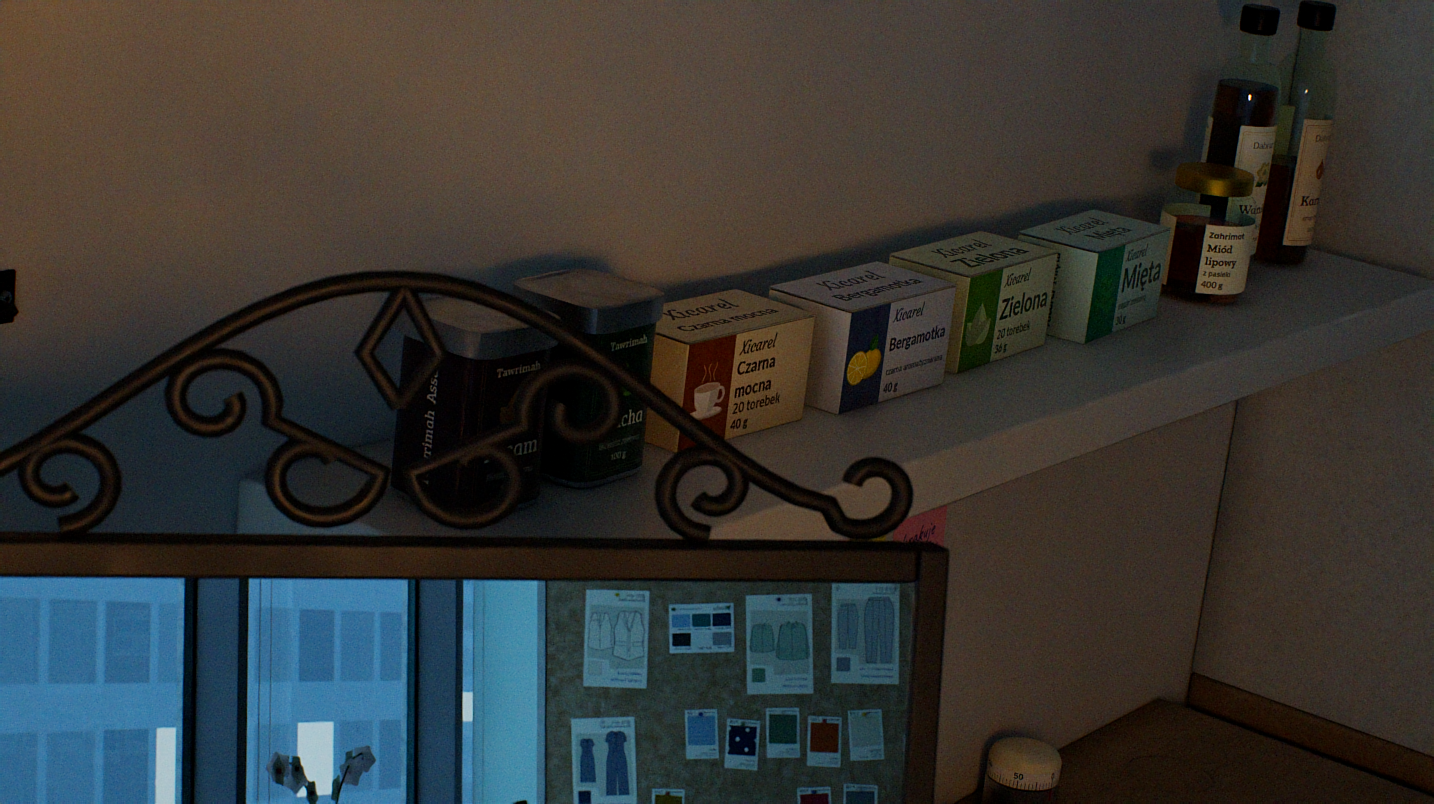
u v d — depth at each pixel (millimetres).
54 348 1488
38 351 1480
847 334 1848
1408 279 2433
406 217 1682
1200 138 2486
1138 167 2408
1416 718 2634
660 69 1841
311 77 1587
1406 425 2590
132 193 1503
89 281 1495
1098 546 2539
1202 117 2479
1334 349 2277
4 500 1488
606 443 1665
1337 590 2660
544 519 1607
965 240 2070
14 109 1425
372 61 1623
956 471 1834
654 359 1746
